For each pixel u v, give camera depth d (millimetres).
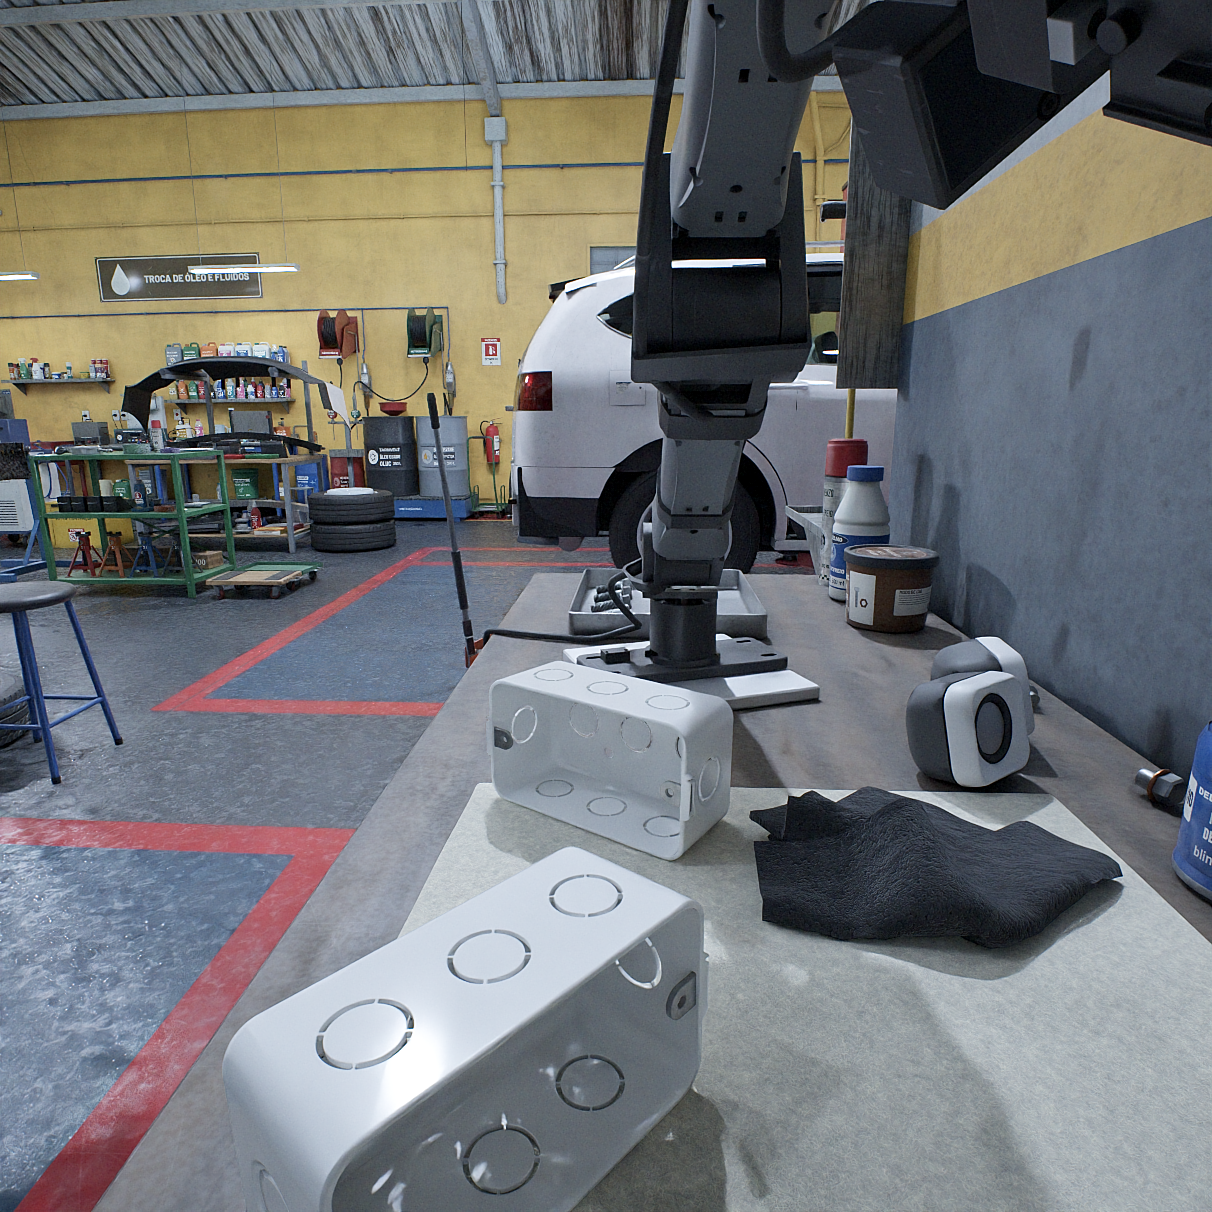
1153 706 565
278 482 8829
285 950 357
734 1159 251
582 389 3534
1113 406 616
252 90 8397
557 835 451
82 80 8159
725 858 426
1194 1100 269
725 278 414
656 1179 245
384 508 6783
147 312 9043
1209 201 507
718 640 775
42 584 2548
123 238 8854
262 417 8927
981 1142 255
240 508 9554
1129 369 595
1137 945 351
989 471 842
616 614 852
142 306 9029
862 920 355
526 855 431
